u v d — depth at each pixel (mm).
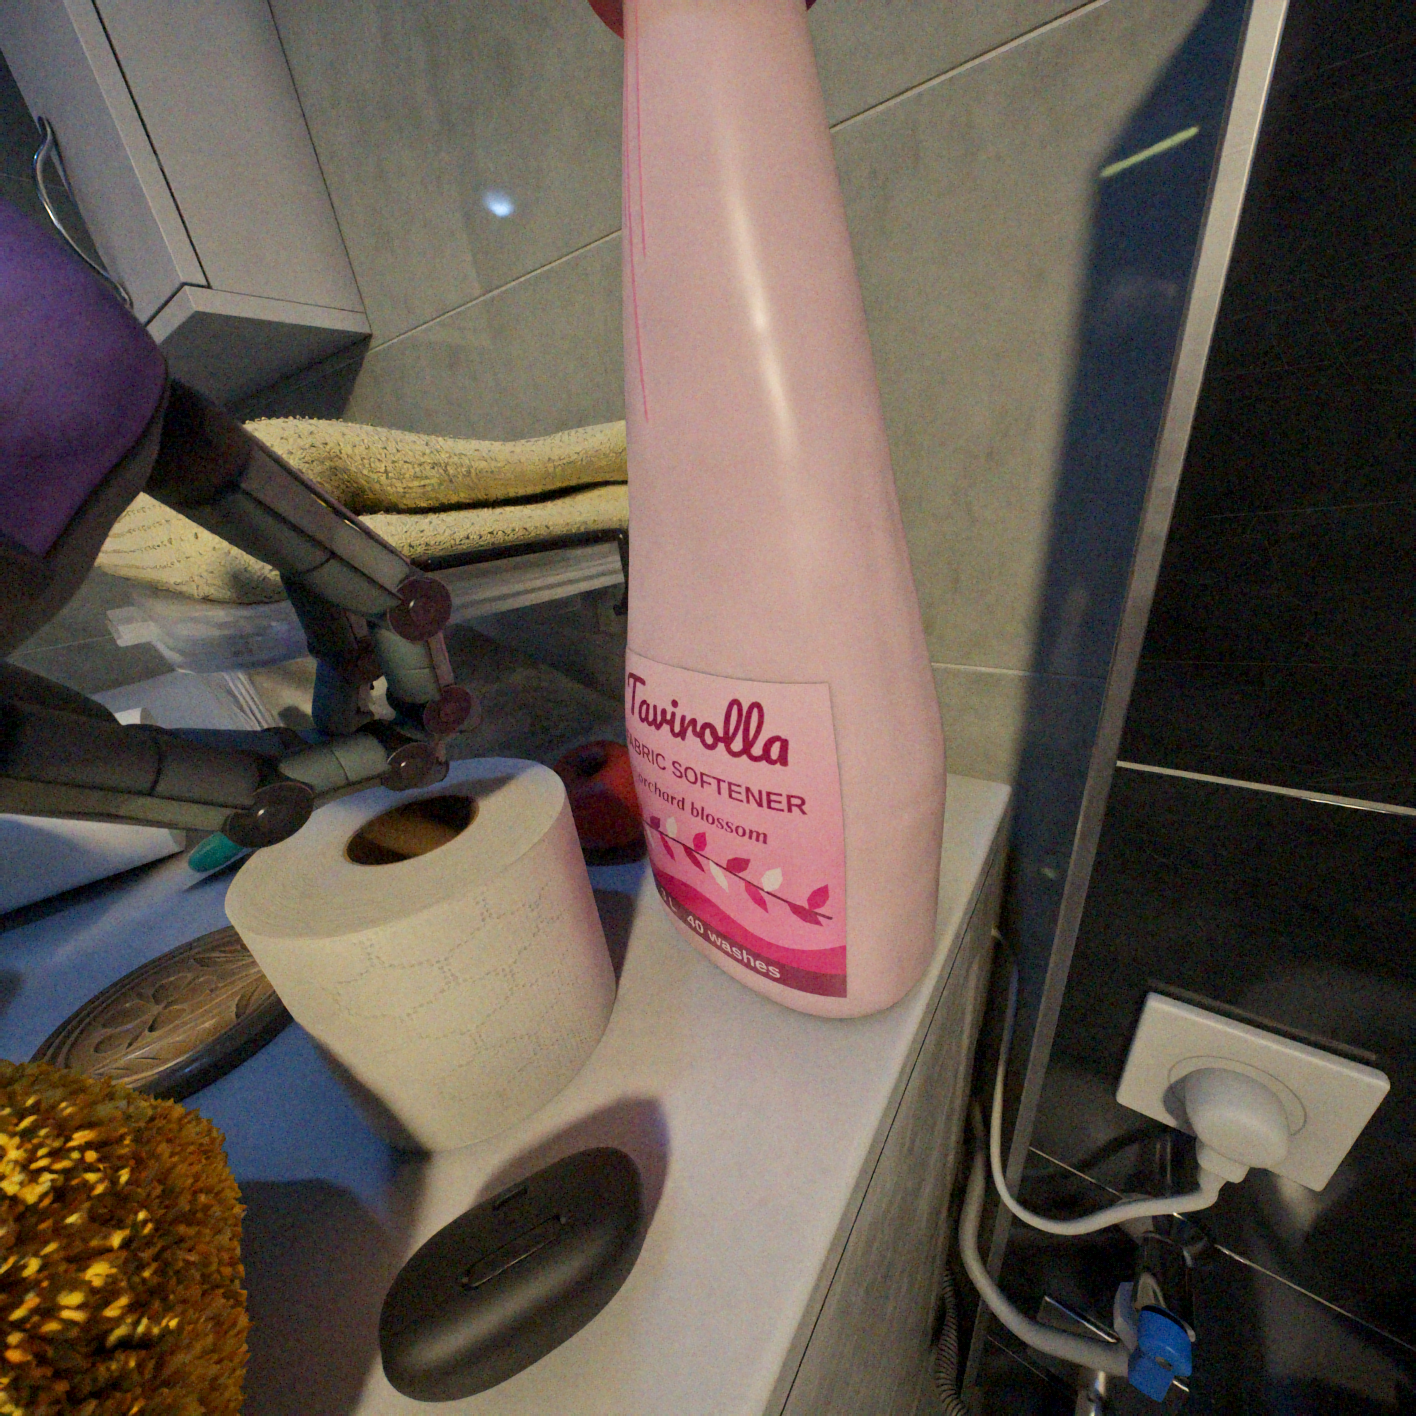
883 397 340
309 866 175
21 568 61
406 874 166
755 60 127
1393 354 160
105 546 282
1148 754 238
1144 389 273
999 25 251
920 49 269
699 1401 130
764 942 207
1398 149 147
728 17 124
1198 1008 268
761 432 146
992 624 357
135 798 103
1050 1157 368
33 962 292
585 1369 136
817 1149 176
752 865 193
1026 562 332
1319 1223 280
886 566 162
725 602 167
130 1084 208
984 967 407
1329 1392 318
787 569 155
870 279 319
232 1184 136
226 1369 116
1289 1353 322
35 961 293
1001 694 372
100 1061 221
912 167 288
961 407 319
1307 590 190
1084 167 254
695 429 155
